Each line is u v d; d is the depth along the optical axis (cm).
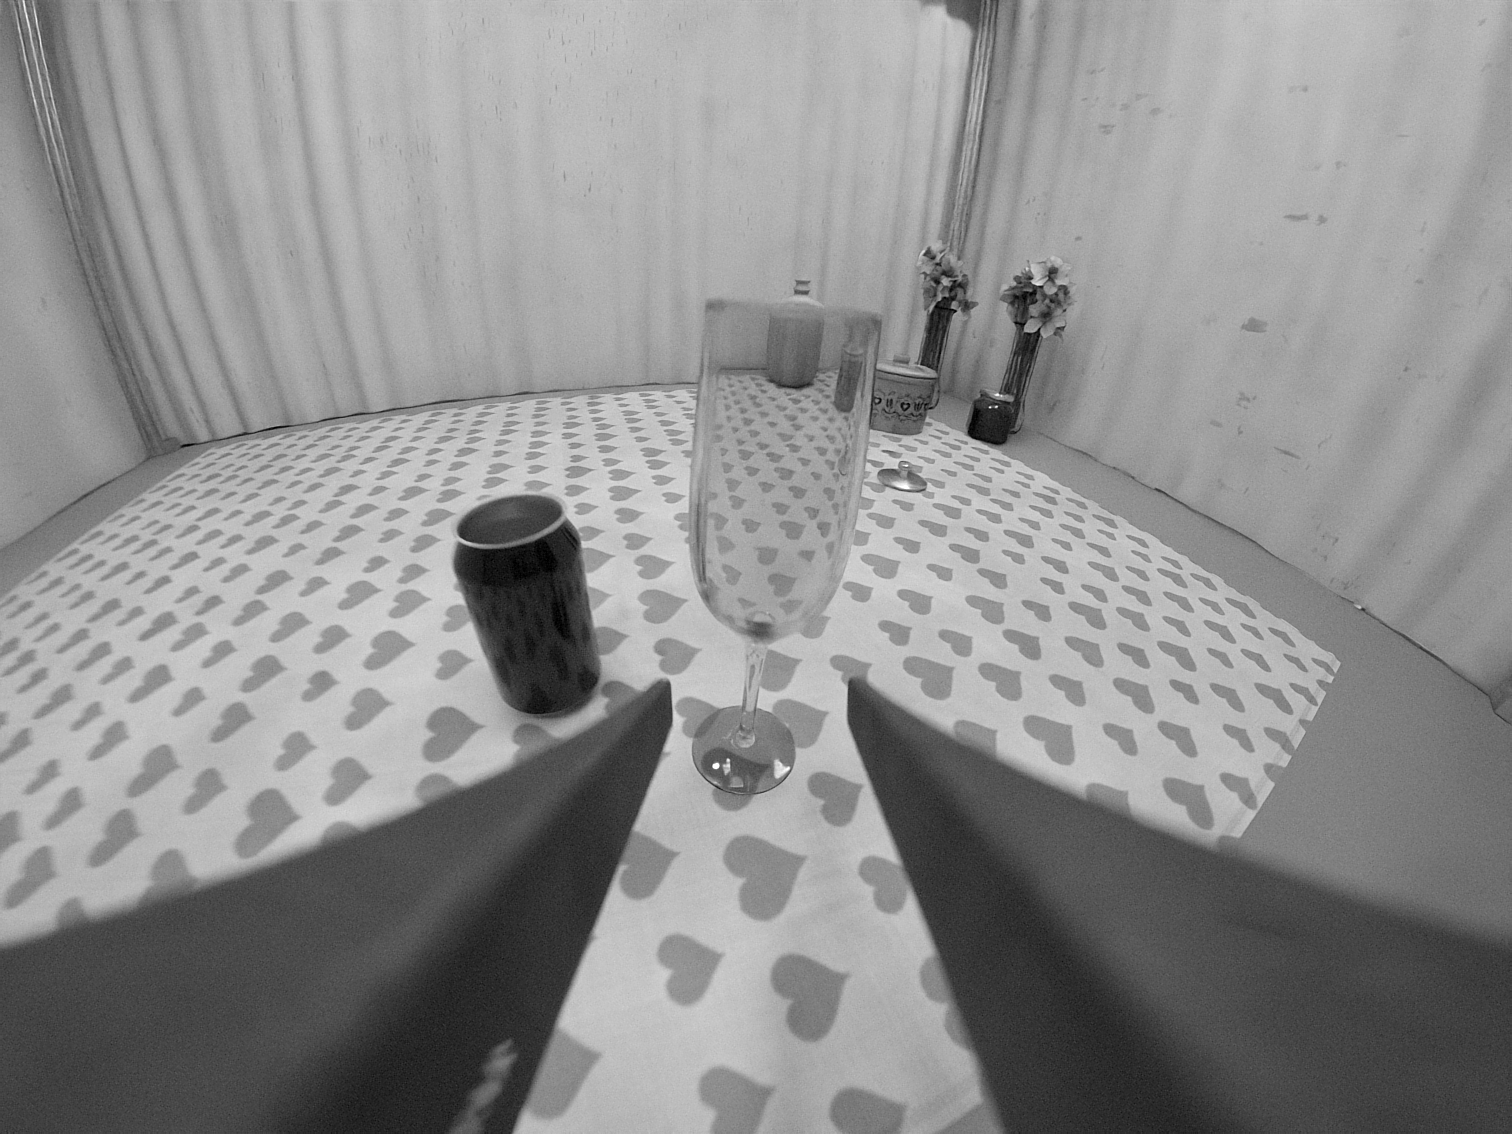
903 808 5.6
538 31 53.3
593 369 91.3
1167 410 64.7
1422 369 29.0
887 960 15.3
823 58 69.2
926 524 48.3
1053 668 30.2
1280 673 29.2
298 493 47.1
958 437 79.2
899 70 73.2
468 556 19.0
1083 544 47.4
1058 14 55.9
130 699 19.8
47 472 38.2
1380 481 36.0
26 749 14.4
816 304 82.3
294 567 34.4
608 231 78.0
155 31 28.9
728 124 72.9
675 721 25.6
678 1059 12.1
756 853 19.3
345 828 17.4
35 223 29.8
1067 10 54.3
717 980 14.6
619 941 15.6
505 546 18.8
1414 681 27.1
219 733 19.8
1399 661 29.9
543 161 66.6
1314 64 27.4
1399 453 33.2
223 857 14.4
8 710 15.7
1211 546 50.8
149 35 28.7
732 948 15.7
